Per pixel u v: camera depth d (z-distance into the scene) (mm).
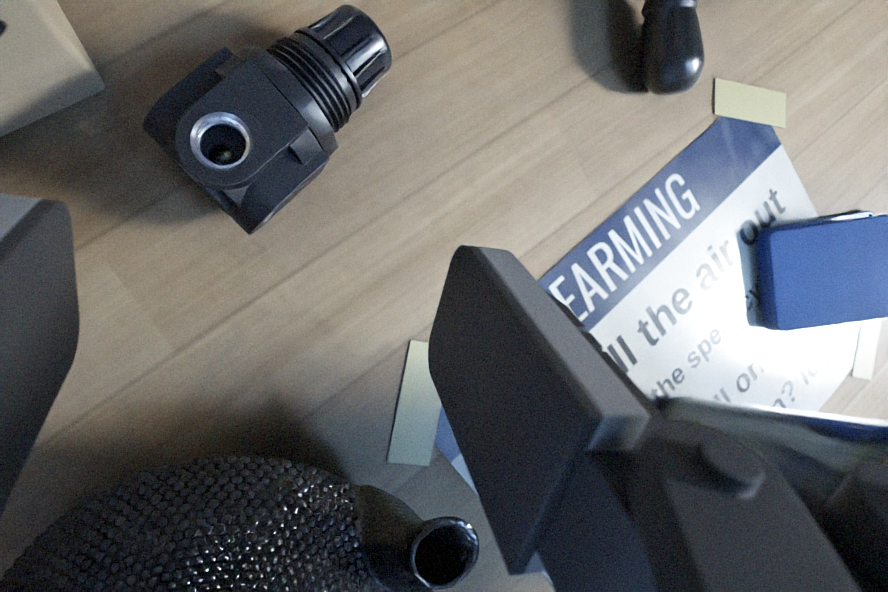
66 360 63
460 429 69
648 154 218
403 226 187
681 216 224
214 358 169
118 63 157
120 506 127
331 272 180
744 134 234
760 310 241
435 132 189
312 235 177
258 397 174
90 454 159
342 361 182
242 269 171
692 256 227
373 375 186
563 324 58
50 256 55
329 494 144
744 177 235
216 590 115
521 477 54
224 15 166
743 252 236
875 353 268
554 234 206
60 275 59
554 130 204
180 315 166
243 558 121
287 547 127
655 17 196
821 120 250
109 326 159
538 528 51
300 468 148
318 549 130
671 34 193
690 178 225
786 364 247
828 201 253
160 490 130
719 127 229
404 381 188
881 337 270
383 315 186
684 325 227
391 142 184
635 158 216
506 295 61
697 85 225
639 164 217
